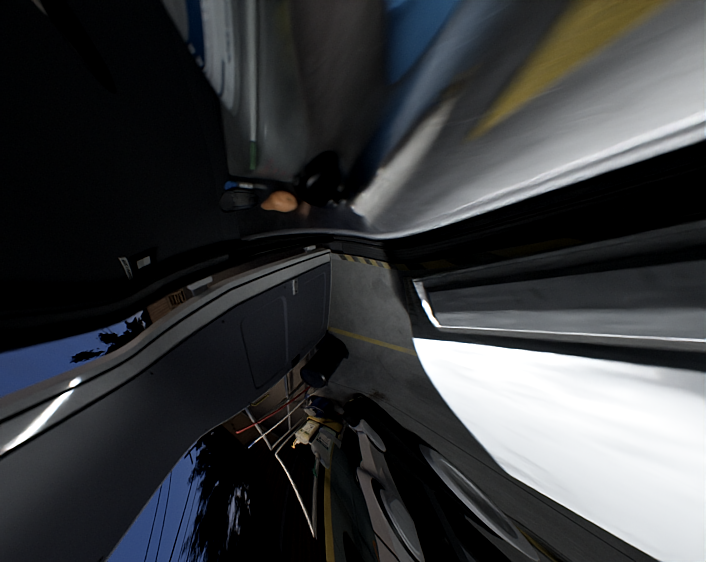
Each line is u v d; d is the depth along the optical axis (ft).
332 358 4.526
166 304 24.479
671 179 1.986
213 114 1.355
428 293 2.150
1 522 1.265
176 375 1.814
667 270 1.717
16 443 1.151
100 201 0.892
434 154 0.633
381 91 0.683
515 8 0.585
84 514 1.551
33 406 1.100
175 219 1.258
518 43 0.582
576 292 1.824
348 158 0.751
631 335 1.865
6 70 0.828
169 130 1.126
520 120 0.583
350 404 5.007
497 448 1.240
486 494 3.955
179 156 1.161
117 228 0.930
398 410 4.129
